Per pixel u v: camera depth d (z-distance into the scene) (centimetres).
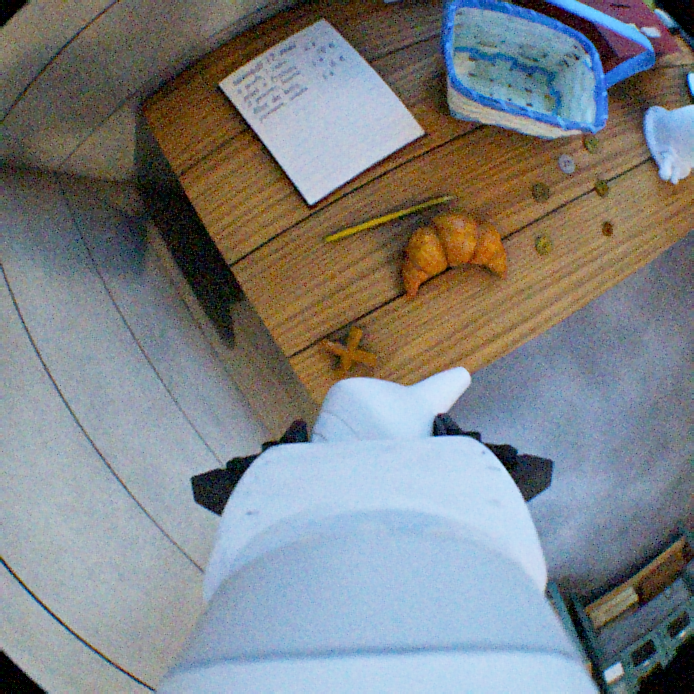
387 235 43.3
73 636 15.3
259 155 41.5
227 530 8.7
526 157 39.6
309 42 36.1
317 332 46.6
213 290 77.0
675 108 33.3
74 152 39.5
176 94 39.5
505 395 141.4
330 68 37.0
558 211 41.0
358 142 39.4
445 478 10.8
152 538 31.0
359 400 21.1
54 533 20.9
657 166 37.2
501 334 45.4
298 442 20.3
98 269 43.9
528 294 43.9
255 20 35.7
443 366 46.9
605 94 25.6
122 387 39.1
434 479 10.7
